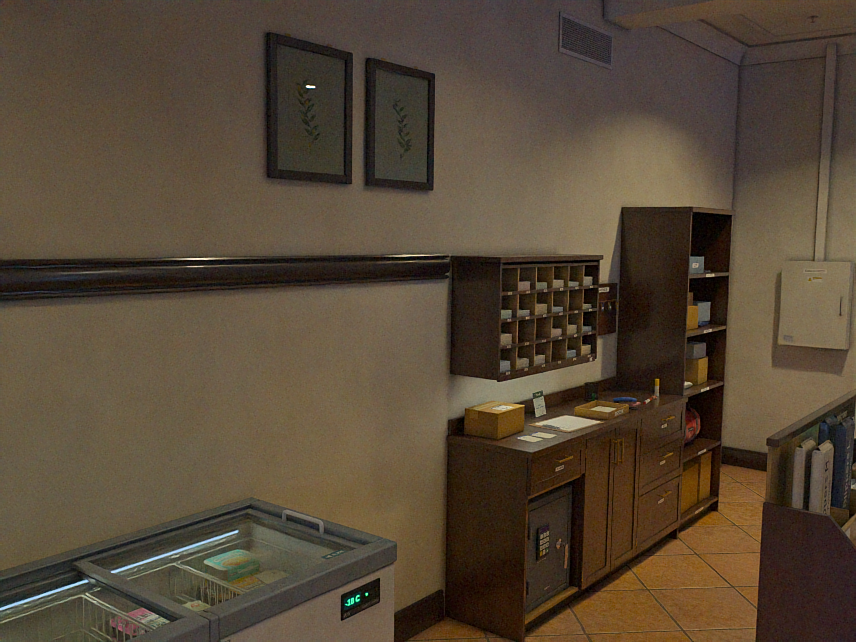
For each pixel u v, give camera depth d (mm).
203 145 2743
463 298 3798
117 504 2594
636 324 5099
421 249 3649
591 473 4079
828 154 6092
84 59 2410
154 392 2667
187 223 2717
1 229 2264
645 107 5259
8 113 2256
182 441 2762
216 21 2748
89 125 2435
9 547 2343
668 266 4950
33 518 2390
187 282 2709
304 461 3198
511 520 3705
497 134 4032
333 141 3179
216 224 2805
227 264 2831
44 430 2396
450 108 3736
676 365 4960
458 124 3789
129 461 2616
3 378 2296
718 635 3824
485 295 3722
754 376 6567
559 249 4563
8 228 2278
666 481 4797
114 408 2562
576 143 4624
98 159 2464
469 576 3870
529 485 3637
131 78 2528
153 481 2688
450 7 3685
